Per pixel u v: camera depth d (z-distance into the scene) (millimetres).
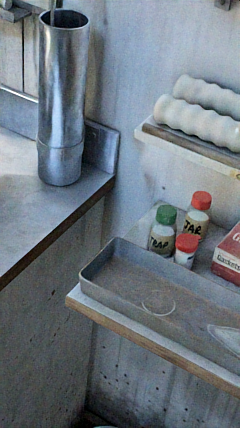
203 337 931
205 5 936
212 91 943
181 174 1125
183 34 980
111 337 1488
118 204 1247
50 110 1049
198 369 896
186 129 898
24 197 1115
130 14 1011
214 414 1434
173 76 1029
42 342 1229
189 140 890
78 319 1353
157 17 988
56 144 1088
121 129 1144
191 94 954
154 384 1495
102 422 1686
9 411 1222
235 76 971
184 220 1092
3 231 1042
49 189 1140
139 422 1614
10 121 1262
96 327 1498
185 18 964
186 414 1490
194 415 1475
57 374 1375
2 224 1055
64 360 1378
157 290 995
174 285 1006
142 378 1508
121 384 1567
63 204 1111
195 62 994
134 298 977
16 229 1049
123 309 939
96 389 1640
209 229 1126
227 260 1006
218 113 947
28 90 1215
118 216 1264
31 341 1180
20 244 1022
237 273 1007
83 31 974
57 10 1013
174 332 904
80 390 1566
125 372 1532
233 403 1378
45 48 986
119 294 981
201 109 897
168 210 1013
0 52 1199
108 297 941
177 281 1004
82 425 1707
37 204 1104
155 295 986
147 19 999
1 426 1217
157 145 913
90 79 1122
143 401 1555
